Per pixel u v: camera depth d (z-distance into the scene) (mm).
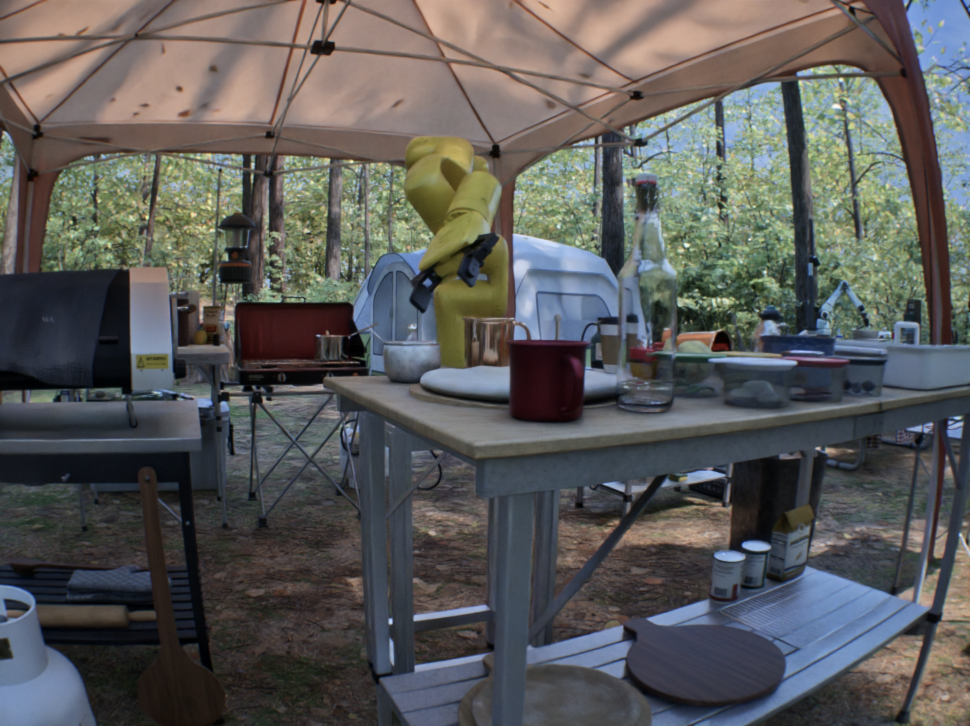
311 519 3045
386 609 1112
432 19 3080
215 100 3282
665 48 2517
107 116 3175
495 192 1105
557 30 2714
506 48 2994
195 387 8385
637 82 2918
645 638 1216
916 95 1513
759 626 1219
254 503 3251
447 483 3831
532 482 606
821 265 11443
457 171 1242
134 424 1312
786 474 2109
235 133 3608
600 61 2829
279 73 3218
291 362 3025
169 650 1213
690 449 686
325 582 2293
